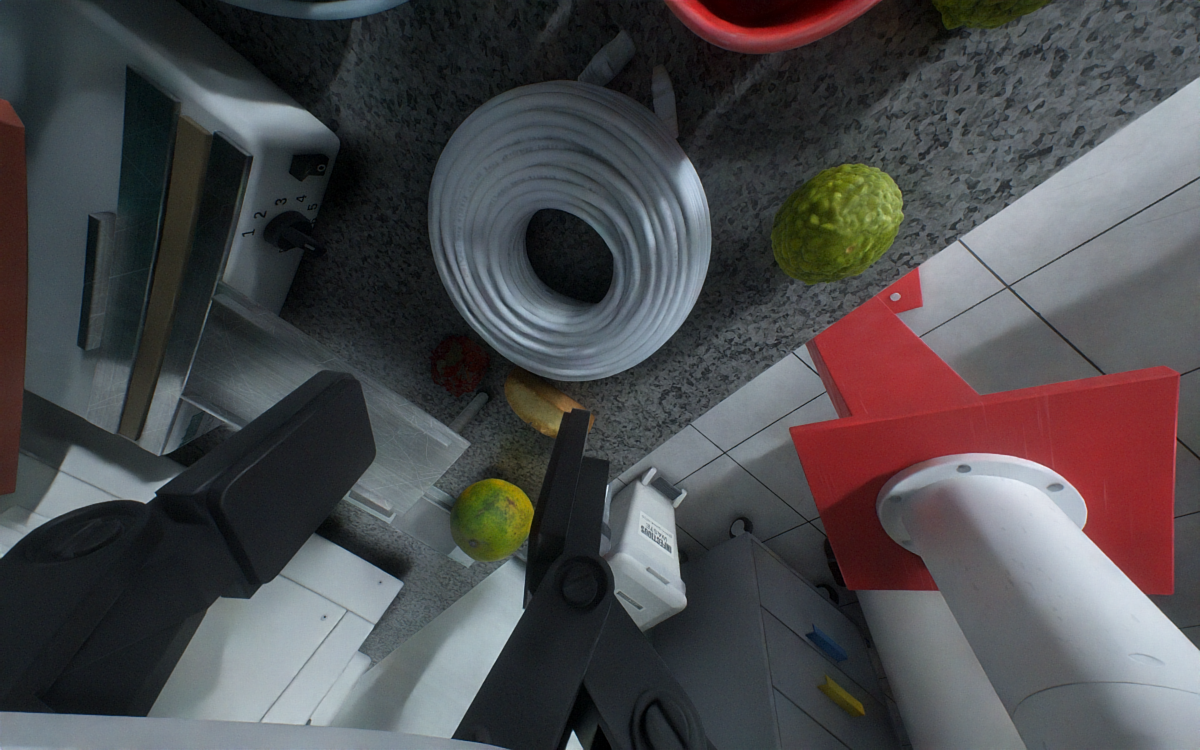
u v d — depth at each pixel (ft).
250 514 0.283
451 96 0.884
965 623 1.049
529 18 0.798
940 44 0.718
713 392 1.100
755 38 0.502
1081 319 3.542
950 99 0.745
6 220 0.694
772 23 0.667
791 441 4.598
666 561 4.491
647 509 4.893
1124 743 0.777
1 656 0.198
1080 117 0.734
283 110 0.879
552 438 1.305
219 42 0.888
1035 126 0.746
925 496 1.241
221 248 0.904
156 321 1.040
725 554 4.893
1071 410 1.112
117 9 0.778
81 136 0.857
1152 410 1.081
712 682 4.042
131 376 1.161
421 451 1.107
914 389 1.547
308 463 0.322
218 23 0.920
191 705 1.349
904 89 0.747
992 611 0.990
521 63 0.831
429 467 1.134
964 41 0.713
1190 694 0.799
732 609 4.348
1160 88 0.708
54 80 0.815
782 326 0.974
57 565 0.226
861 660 4.724
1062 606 0.928
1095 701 0.822
